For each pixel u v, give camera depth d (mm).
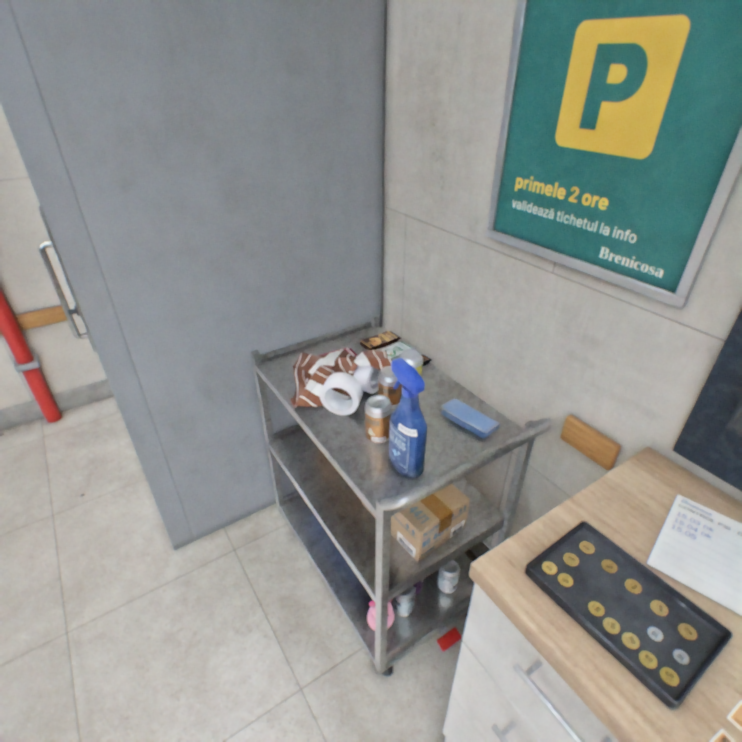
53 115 1065
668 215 896
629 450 1132
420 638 1477
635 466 1030
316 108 1375
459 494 1327
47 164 1100
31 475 2236
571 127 1002
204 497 1848
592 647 718
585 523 884
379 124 1507
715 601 775
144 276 1336
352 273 1726
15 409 2499
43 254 1345
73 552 1890
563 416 1272
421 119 1372
